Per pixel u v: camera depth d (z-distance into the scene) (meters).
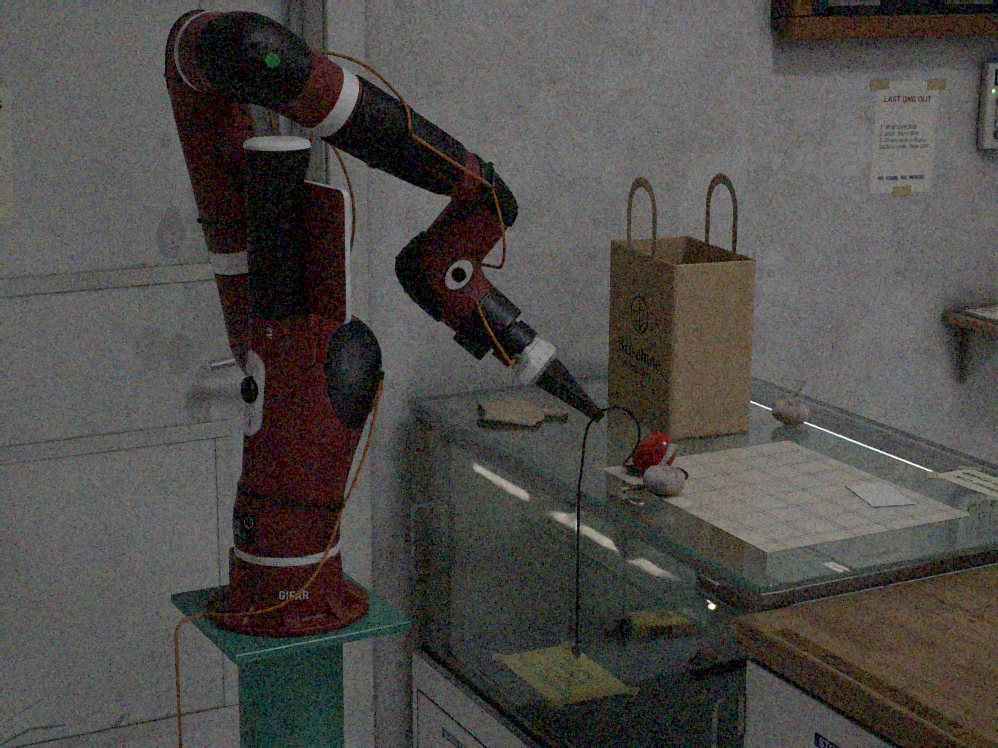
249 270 2.198
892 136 3.357
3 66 2.686
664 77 3.099
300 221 2.175
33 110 2.720
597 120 3.056
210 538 3.009
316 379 2.220
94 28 2.736
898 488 2.475
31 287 2.774
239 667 2.314
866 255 3.391
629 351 2.834
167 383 2.915
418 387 3.008
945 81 3.386
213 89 2.206
